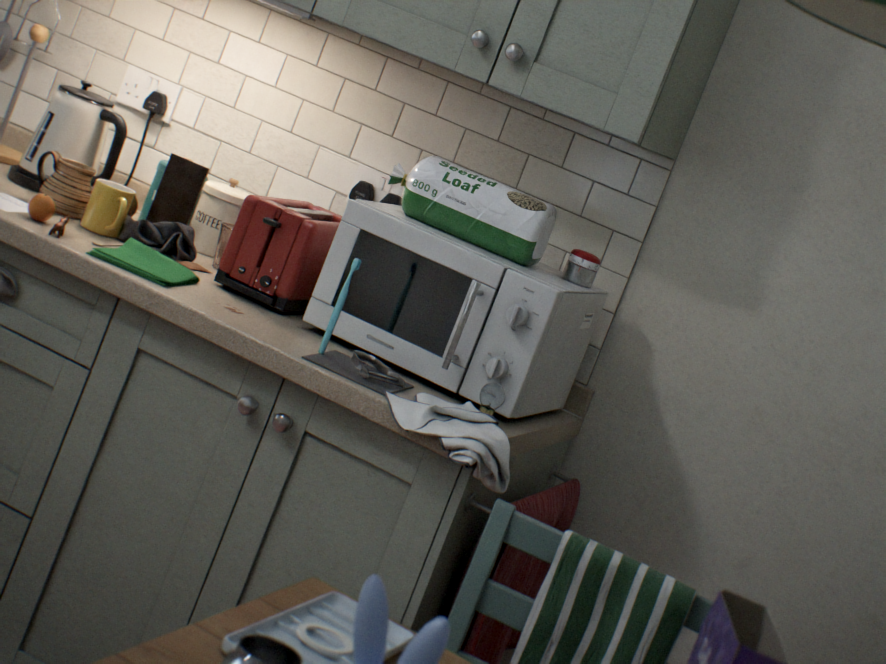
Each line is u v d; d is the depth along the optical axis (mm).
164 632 2738
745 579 3033
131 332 2807
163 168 3331
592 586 2324
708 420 3078
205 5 3500
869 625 2955
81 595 2804
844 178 3031
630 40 2864
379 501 2640
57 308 2868
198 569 2728
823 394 3012
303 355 2698
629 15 2869
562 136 3211
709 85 3129
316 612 2002
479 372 2803
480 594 2365
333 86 3385
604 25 2882
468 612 2361
